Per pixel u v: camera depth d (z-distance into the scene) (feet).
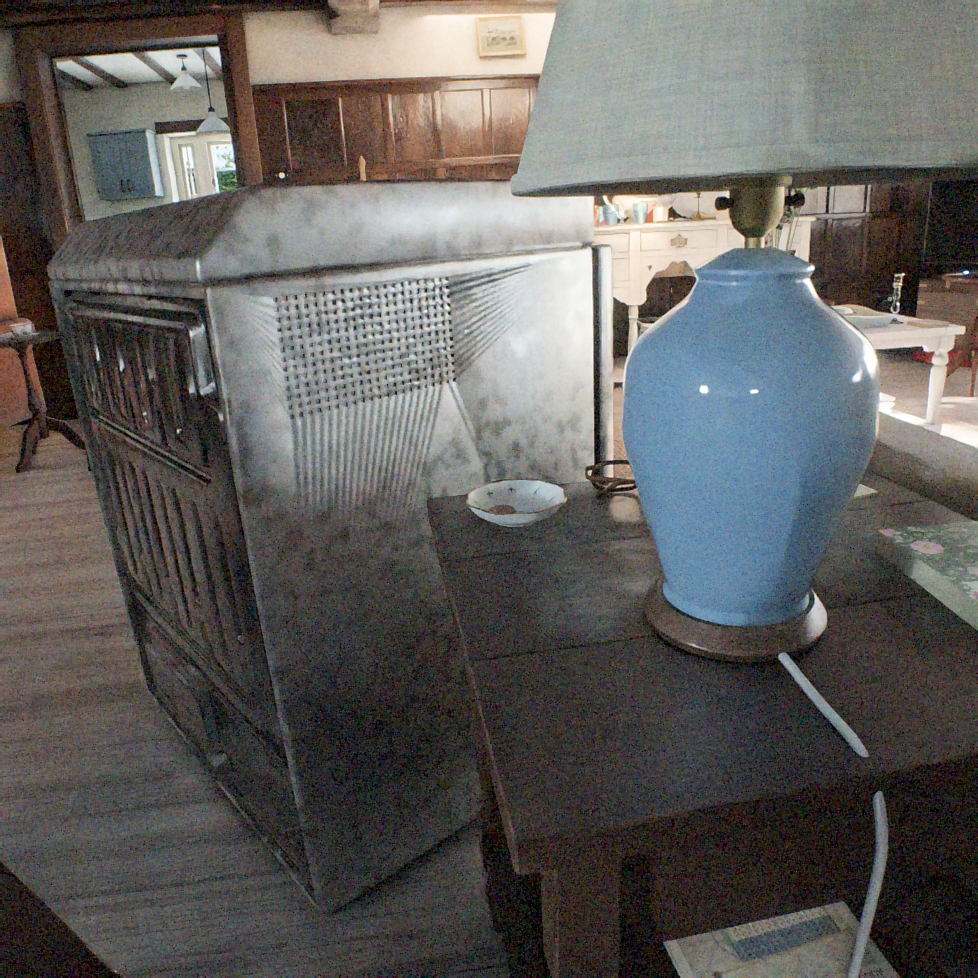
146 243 2.840
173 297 2.793
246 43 12.396
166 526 3.547
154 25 11.949
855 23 1.001
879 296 15.631
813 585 1.941
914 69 1.006
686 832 1.243
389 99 12.990
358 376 2.768
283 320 2.522
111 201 24.802
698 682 1.572
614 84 1.152
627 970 2.527
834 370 1.368
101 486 4.523
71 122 23.824
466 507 2.625
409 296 2.837
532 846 1.196
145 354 3.100
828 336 1.399
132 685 5.325
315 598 2.857
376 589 3.044
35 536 8.238
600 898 1.377
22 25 11.597
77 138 24.012
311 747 2.999
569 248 3.358
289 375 2.582
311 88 12.714
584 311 3.497
